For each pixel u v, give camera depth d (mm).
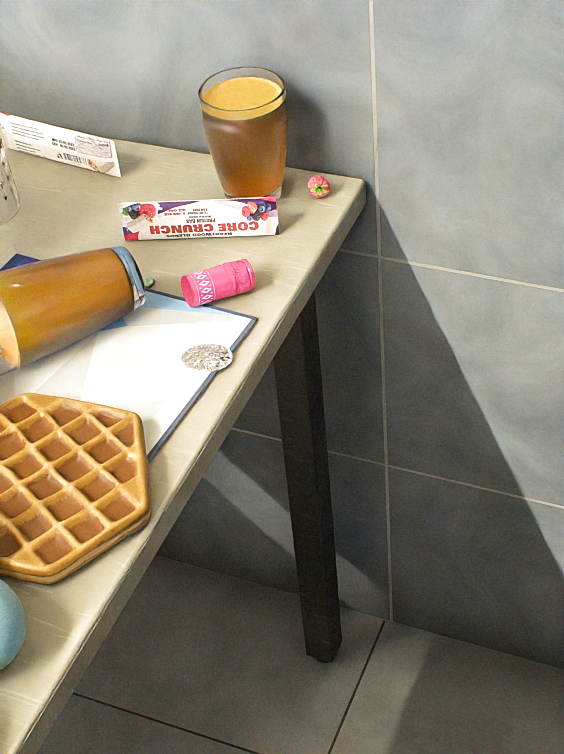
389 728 1644
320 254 1184
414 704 1667
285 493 1664
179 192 1273
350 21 1159
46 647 875
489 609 1662
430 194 1254
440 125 1196
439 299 1340
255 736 1650
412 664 1713
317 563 1569
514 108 1154
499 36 1112
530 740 1615
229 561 1821
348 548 1691
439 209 1262
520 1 1083
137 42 1268
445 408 1445
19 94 1376
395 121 1212
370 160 1254
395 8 1133
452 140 1202
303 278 1157
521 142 1174
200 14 1217
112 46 1283
